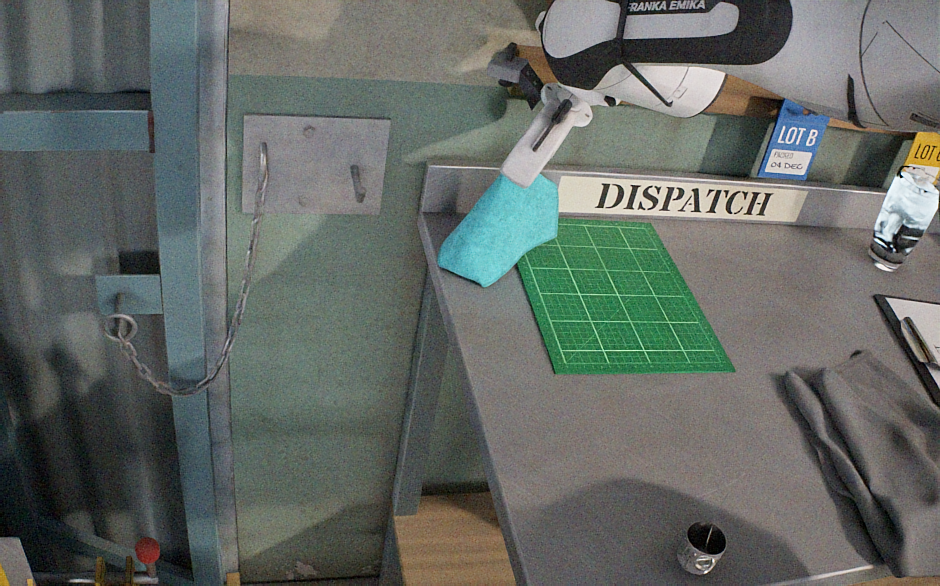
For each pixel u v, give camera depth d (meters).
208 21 0.906
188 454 1.199
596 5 0.672
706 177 1.168
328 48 0.961
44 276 1.023
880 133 1.211
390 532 1.478
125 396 1.164
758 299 1.076
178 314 1.037
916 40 0.479
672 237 1.159
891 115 0.527
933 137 1.163
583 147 1.124
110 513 1.317
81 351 1.099
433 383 1.249
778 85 0.579
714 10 0.583
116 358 1.123
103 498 1.291
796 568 0.739
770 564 0.739
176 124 0.876
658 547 0.737
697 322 1.009
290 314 1.200
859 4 0.520
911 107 0.506
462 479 1.522
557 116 0.820
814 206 1.238
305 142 1.024
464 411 1.406
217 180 1.039
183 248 0.977
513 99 1.056
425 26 0.969
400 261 1.182
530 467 0.789
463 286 0.990
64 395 1.160
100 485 1.270
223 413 1.296
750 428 0.880
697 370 0.937
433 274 1.029
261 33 0.930
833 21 0.532
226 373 1.245
